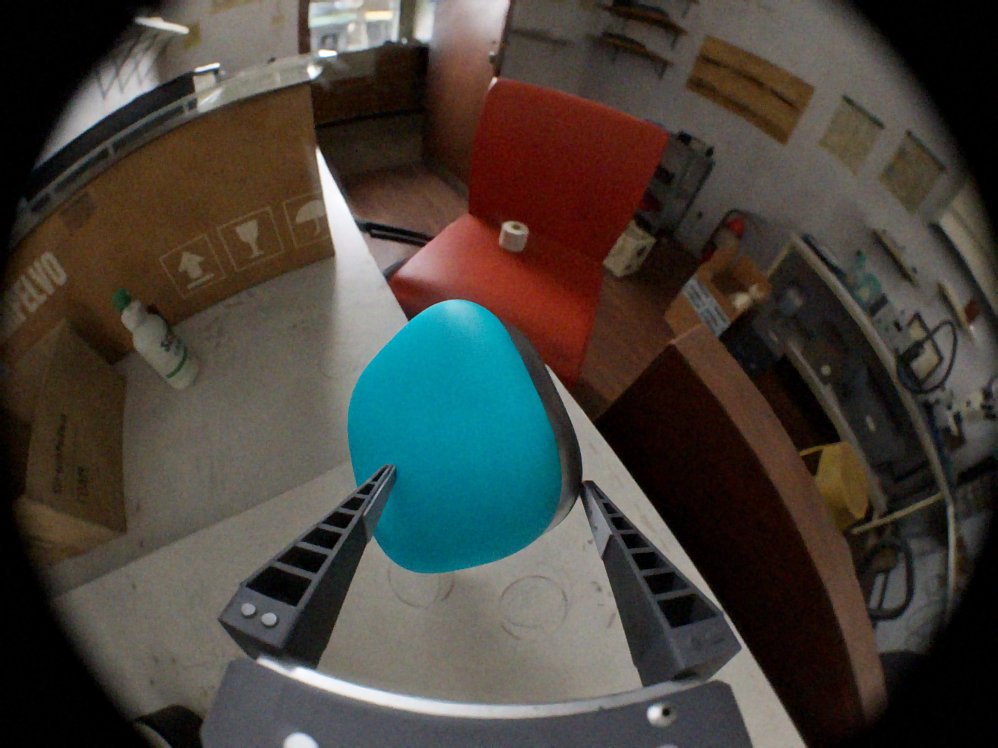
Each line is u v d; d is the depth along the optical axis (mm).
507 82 624
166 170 140
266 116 176
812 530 192
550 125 669
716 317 1246
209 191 193
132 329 151
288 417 247
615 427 410
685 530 344
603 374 1267
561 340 674
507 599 188
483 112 682
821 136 842
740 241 1707
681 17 1003
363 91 2362
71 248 89
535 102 636
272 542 174
